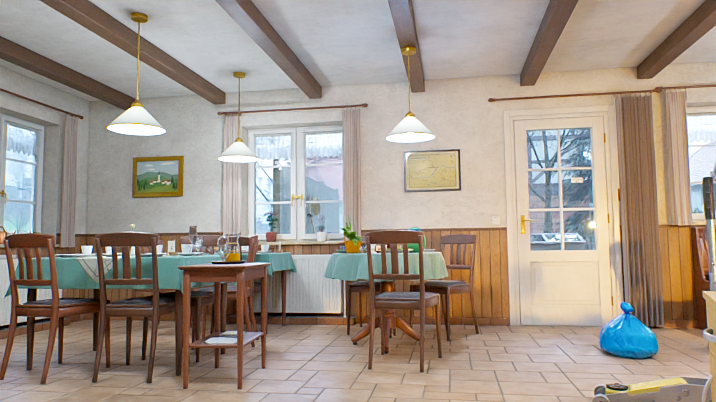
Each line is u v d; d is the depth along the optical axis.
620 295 5.173
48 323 5.426
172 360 3.854
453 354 3.954
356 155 5.658
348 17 4.098
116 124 3.769
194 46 4.653
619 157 5.205
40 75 5.381
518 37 4.531
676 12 4.073
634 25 4.308
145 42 4.460
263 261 4.950
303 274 5.600
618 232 5.218
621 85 5.327
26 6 3.853
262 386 3.104
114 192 6.201
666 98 5.155
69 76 5.158
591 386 3.025
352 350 4.150
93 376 3.236
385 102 5.727
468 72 5.434
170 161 6.085
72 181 5.900
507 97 5.510
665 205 5.176
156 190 6.088
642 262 5.074
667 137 5.147
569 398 2.795
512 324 5.325
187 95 6.132
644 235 5.104
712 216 2.508
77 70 5.243
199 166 6.042
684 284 5.091
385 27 4.293
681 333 4.760
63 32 4.322
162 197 6.092
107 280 3.320
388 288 4.344
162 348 4.321
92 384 3.201
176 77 5.082
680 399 2.461
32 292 3.607
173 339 4.741
